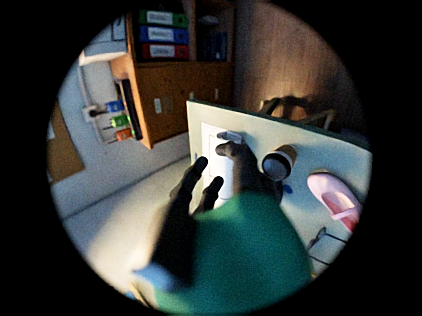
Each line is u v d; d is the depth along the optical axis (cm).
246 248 5.3
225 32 101.6
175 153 157.1
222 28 101.7
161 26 71.1
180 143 157.1
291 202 42.6
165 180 135.0
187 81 88.2
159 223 5.5
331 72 73.0
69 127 80.4
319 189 31.5
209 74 98.9
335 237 32.2
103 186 111.2
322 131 31.5
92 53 48.1
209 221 6.7
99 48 49.3
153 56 72.7
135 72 63.1
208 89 103.5
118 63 72.2
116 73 79.9
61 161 81.1
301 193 39.2
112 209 105.4
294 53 83.0
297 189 39.7
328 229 36.5
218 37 102.1
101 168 105.5
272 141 39.8
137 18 63.0
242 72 113.7
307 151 34.0
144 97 72.8
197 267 5.1
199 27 114.6
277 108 106.0
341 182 29.5
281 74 94.3
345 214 26.1
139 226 94.5
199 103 54.5
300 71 85.3
